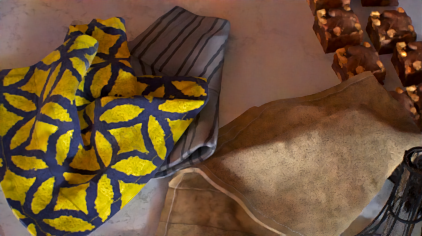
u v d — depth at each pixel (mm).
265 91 1146
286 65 1175
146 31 1178
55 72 1091
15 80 1117
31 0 1205
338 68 1163
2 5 1195
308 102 1126
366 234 1029
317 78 1166
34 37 1167
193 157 1047
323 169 1034
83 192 1013
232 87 1145
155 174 1045
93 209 1009
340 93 1124
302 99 1129
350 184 1030
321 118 1072
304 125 1076
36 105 1090
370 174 1028
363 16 1239
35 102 1094
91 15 1198
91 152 1060
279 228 1004
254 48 1188
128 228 1012
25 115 1085
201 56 1145
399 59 1171
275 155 1035
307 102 1126
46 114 1054
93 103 1075
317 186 1029
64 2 1208
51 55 1120
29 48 1155
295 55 1186
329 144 1033
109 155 1041
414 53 1165
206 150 1048
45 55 1151
